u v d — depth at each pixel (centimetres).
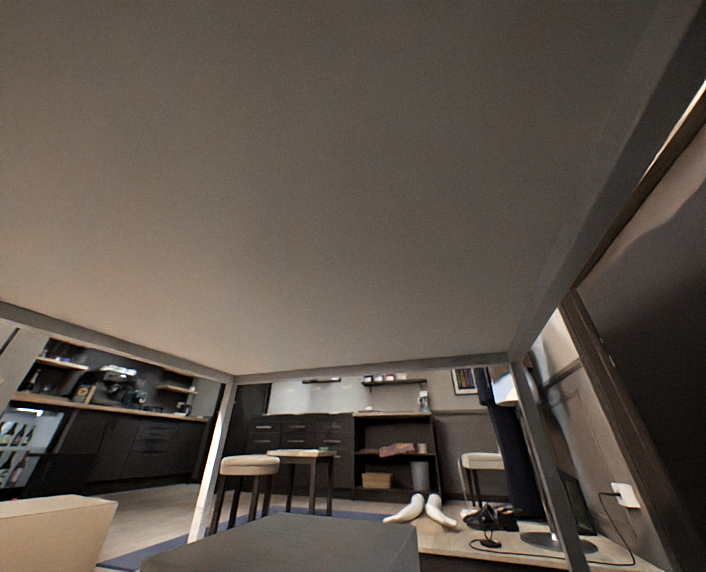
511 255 41.6
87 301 56.6
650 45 19.0
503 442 201.7
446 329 67.8
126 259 43.6
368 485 310.5
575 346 150.3
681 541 102.8
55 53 20.7
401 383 391.4
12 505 128.3
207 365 100.8
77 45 20.3
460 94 22.8
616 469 132.4
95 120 25.0
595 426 145.1
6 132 26.0
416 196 32.1
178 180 30.5
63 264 45.1
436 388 378.0
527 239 38.4
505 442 200.6
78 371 347.9
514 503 185.2
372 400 397.1
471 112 24.0
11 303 57.8
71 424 292.6
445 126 25.1
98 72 21.7
